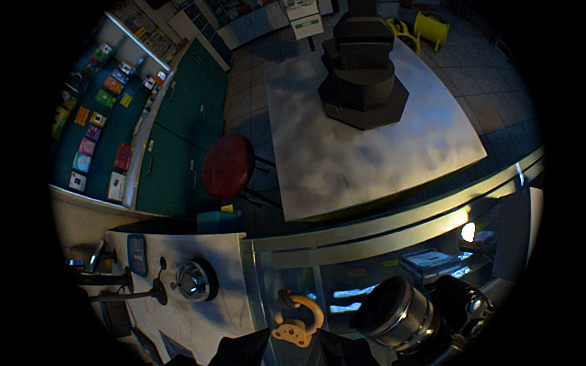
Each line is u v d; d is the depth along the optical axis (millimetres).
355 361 51
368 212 1025
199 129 1240
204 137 1290
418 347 63
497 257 91
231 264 220
